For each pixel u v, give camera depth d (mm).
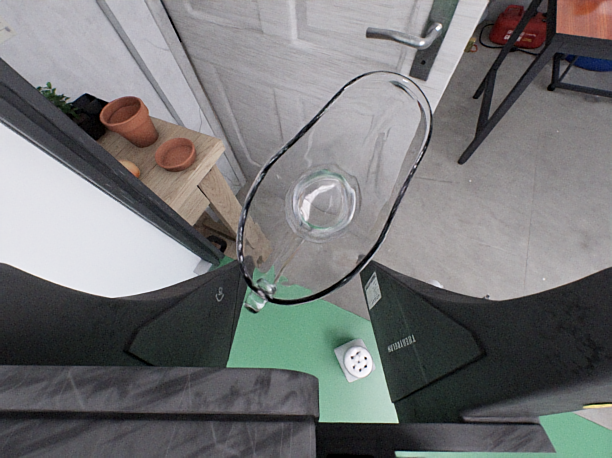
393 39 436
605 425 942
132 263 328
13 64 533
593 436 338
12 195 196
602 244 1252
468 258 1269
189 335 74
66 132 192
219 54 802
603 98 1704
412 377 80
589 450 332
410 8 447
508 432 56
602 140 1544
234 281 115
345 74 611
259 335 427
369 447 54
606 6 931
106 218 274
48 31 562
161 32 783
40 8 539
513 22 1923
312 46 607
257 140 1119
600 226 1295
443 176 1507
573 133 1585
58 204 227
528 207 1374
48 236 229
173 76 879
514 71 1896
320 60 618
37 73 571
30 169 201
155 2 728
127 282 332
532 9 1303
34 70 565
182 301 69
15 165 192
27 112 172
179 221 341
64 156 195
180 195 542
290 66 684
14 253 210
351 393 380
